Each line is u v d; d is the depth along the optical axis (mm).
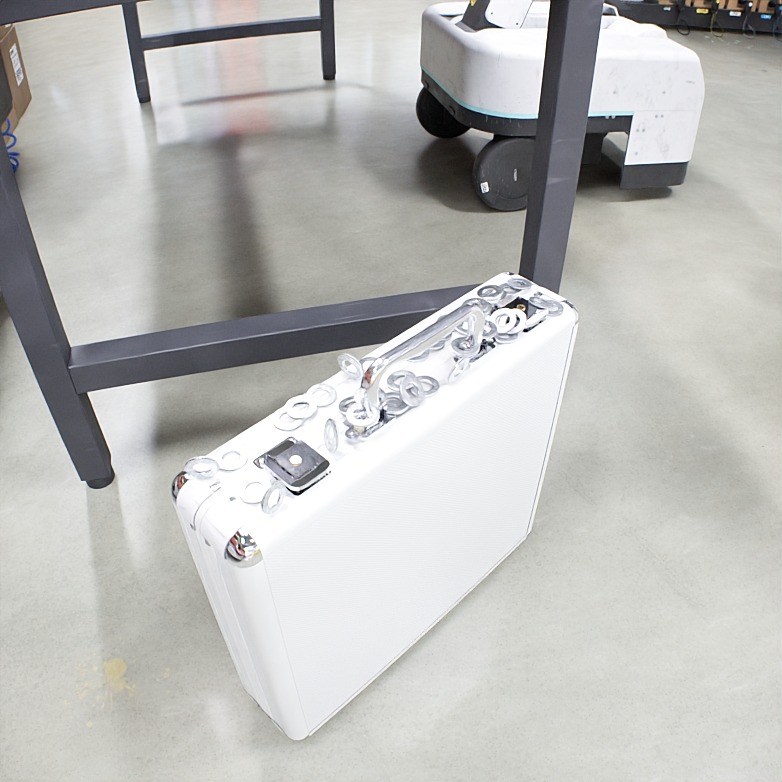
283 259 1392
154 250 1426
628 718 707
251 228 1490
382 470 509
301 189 1632
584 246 1448
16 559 848
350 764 674
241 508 460
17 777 636
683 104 1447
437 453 564
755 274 1391
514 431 663
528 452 721
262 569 456
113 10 3453
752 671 741
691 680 737
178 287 1319
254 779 658
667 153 1525
